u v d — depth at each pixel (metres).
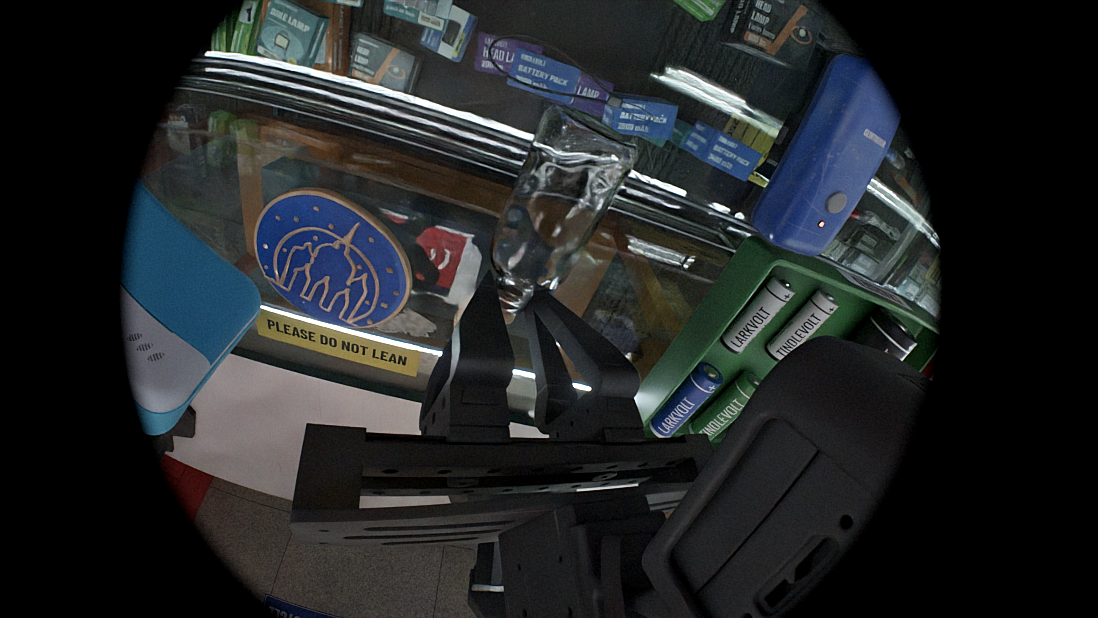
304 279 0.189
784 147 0.142
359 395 0.418
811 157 0.124
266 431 0.476
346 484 0.080
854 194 0.124
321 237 0.174
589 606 0.068
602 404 0.131
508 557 0.103
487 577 0.432
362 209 0.169
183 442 0.523
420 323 0.215
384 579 1.215
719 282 0.190
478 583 0.426
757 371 0.234
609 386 0.132
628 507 0.090
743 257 0.176
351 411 0.437
